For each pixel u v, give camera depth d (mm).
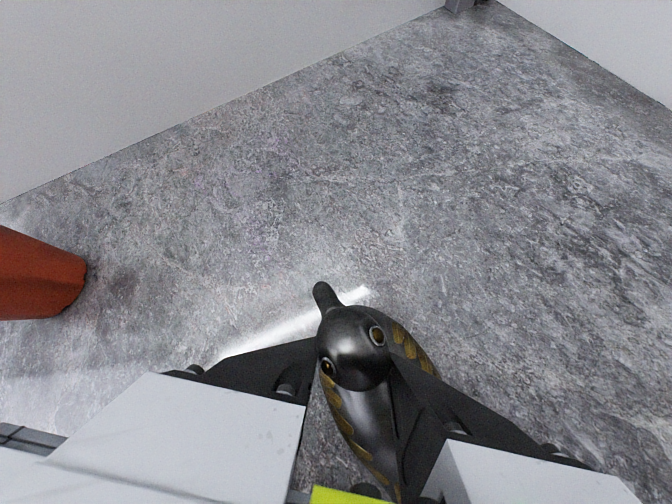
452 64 274
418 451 68
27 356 214
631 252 177
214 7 228
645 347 155
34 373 207
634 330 159
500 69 261
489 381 160
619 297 167
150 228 248
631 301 165
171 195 260
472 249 194
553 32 266
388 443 108
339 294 195
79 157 287
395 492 110
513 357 163
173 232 242
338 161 245
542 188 204
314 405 169
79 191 283
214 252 226
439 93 260
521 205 201
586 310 167
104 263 240
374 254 204
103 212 265
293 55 291
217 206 246
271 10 247
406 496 68
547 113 231
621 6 214
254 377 67
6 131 240
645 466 136
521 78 252
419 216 211
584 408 148
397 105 262
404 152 238
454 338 172
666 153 200
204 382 59
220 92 292
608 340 159
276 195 241
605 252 179
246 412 51
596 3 227
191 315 207
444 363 167
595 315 165
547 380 156
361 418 115
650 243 177
